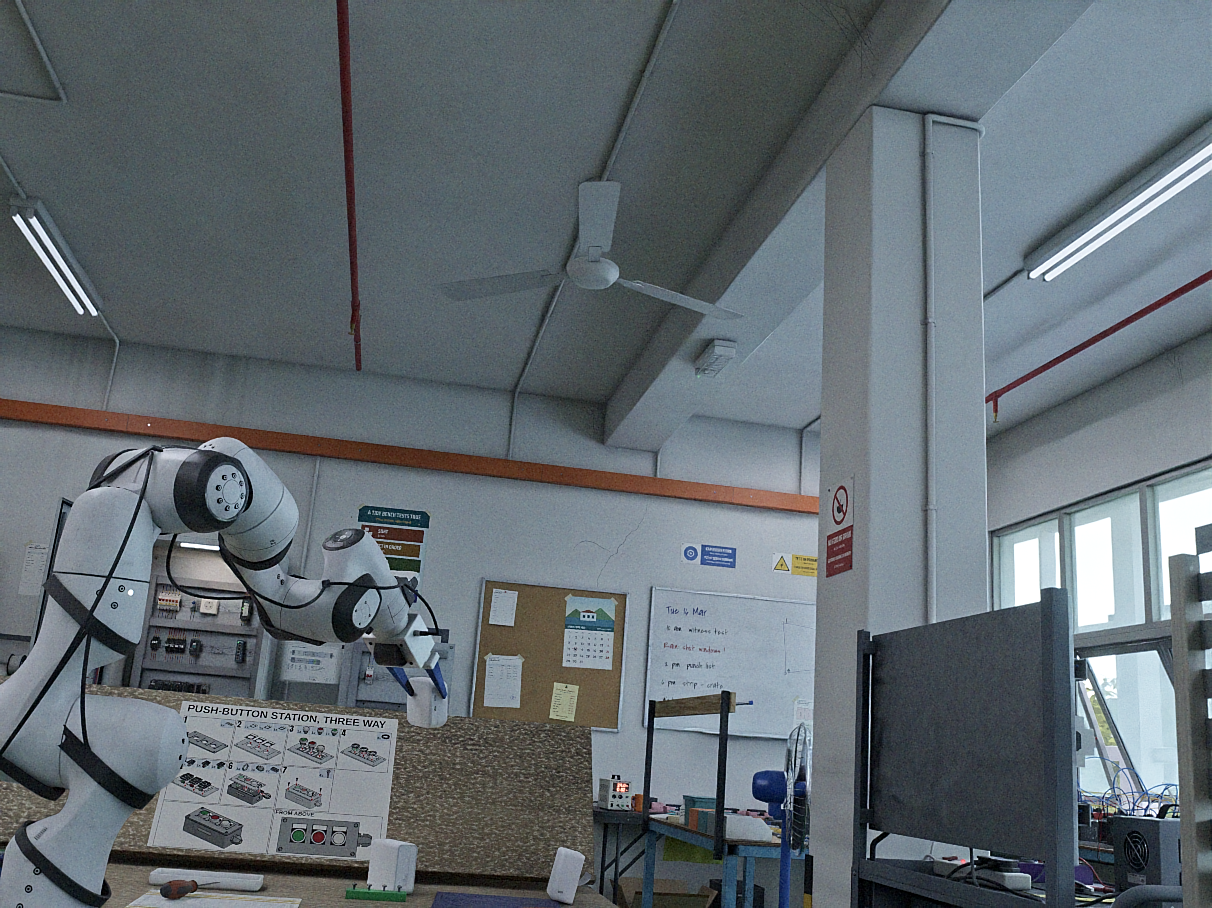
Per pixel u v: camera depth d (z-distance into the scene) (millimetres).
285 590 1735
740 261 4369
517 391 6911
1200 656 1682
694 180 4276
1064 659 1839
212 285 5646
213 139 4222
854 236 3198
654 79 3651
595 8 3318
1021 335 5511
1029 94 3565
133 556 1313
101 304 5936
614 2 3285
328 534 6554
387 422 6789
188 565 6276
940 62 2992
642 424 6503
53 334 6516
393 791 2126
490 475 6804
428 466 6697
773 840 3877
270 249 5171
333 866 1996
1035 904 1794
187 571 6267
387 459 6658
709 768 6662
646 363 5964
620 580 6837
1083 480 6148
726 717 3880
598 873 6385
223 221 4914
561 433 6993
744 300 4654
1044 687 1848
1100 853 4614
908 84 3101
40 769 1245
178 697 2160
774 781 3483
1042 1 2718
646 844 4817
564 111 3875
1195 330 5281
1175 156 3765
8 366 6419
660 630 6798
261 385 6690
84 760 1243
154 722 1282
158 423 6440
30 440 6343
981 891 1959
